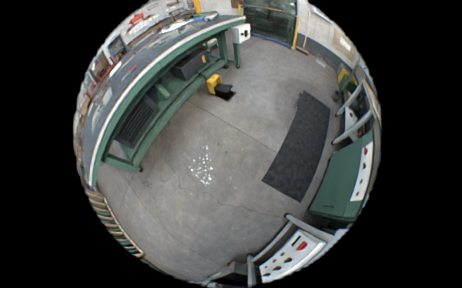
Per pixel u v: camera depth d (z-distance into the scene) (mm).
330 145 1023
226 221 885
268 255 643
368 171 220
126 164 860
